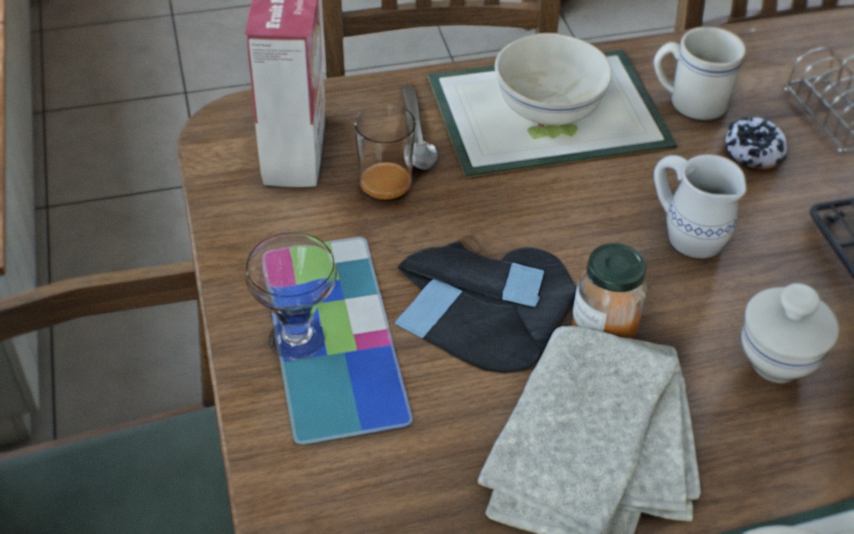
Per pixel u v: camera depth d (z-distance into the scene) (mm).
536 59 1591
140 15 3015
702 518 1144
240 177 1471
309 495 1152
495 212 1438
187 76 2842
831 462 1193
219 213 1425
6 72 2329
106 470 1504
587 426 1177
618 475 1132
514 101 1500
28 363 2021
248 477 1164
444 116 1556
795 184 1486
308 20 1315
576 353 1229
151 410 2149
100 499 1473
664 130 1547
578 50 1575
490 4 2028
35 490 1481
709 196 1314
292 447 1190
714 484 1172
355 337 1291
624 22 3044
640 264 1231
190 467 1509
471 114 1560
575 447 1159
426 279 1352
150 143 2667
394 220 1424
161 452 1525
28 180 2384
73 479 1494
